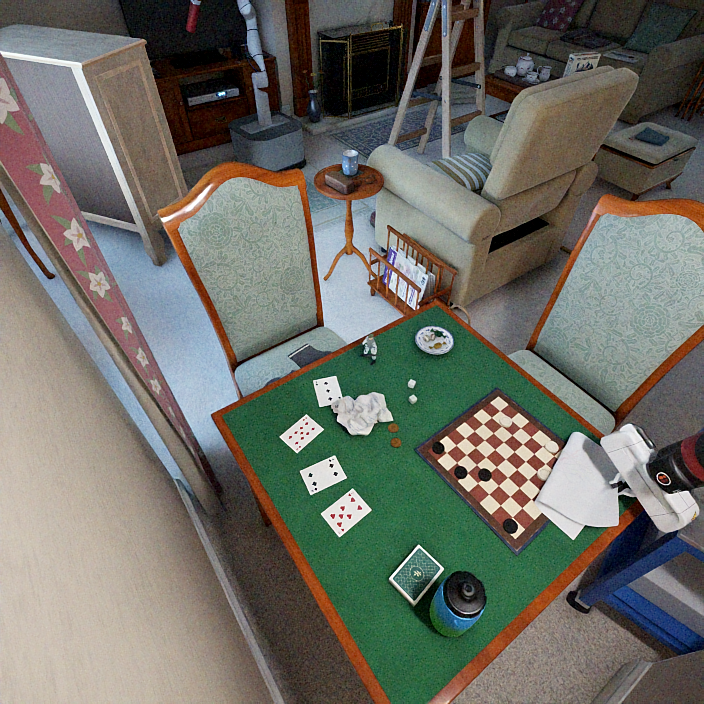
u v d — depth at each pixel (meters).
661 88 3.885
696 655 1.044
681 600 1.160
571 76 1.736
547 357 1.525
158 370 1.063
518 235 2.327
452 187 2.003
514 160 1.727
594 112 1.761
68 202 0.693
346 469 0.994
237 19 3.428
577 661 1.334
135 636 0.403
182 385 2.027
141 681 0.364
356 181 2.176
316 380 1.163
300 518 0.920
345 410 1.092
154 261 2.602
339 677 1.305
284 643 1.361
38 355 0.578
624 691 1.178
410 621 0.796
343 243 2.786
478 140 2.543
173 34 3.252
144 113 2.212
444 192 2.000
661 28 3.904
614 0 4.250
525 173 1.816
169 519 0.978
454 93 4.340
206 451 1.801
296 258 1.415
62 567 0.327
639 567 1.092
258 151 3.152
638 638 1.375
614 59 3.954
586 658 1.339
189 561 0.953
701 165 3.532
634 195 3.016
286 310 1.486
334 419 1.083
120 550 0.494
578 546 0.885
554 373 1.441
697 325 1.127
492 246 2.259
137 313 2.346
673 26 3.851
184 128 3.494
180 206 1.188
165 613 0.545
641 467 0.853
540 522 0.914
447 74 2.692
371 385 1.154
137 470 0.890
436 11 2.584
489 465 0.999
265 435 1.052
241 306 1.380
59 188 0.673
